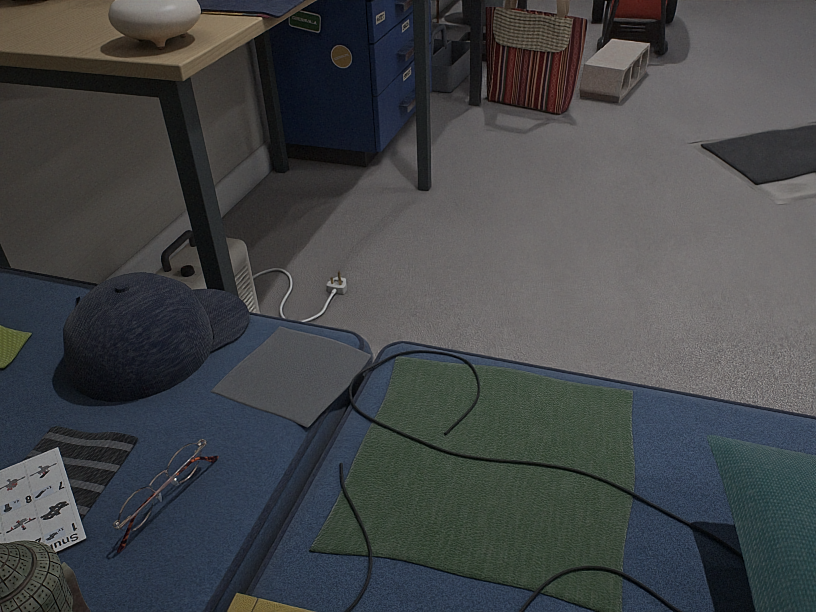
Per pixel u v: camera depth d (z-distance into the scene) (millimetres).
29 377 924
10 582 524
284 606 655
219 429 839
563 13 2504
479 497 749
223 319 1003
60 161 1507
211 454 809
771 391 1468
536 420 835
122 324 855
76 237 1588
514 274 1838
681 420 829
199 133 1013
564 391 872
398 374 905
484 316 1700
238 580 701
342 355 940
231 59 2059
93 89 1002
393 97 2333
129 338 854
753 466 634
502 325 1670
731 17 3656
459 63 2908
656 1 3050
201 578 684
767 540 571
